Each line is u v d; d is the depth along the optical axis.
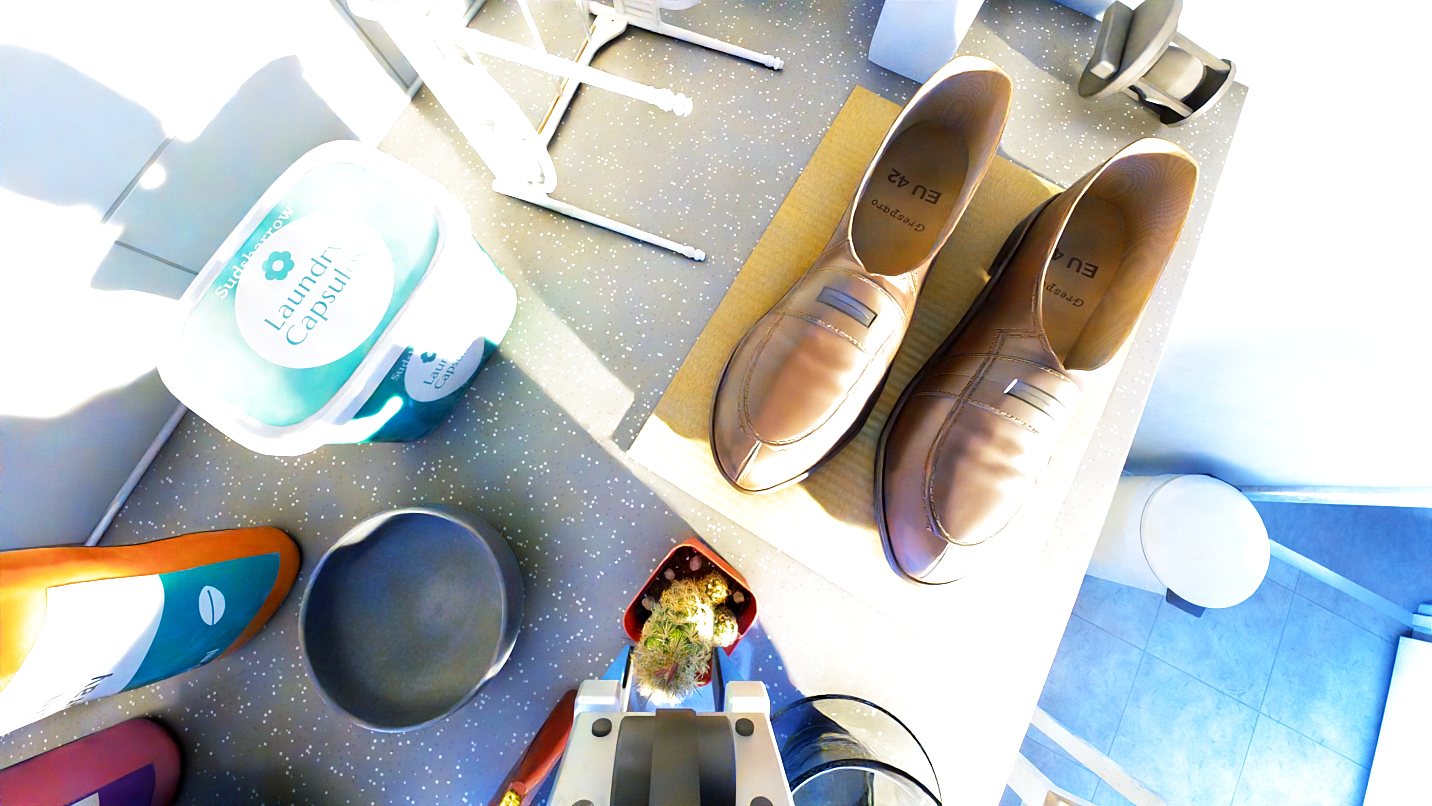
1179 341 0.618
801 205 0.322
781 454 0.256
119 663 0.204
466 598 0.272
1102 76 0.304
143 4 0.207
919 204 0.293
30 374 0.229
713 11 0.356
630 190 0.329
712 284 0.315
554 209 0.321
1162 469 0.969
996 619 0.273
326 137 0.307
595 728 0.128
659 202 0.327
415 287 0.222
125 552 0.207
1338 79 0.313
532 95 0.344
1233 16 0.313
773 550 0.284
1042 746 1.072
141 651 0.210
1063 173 0.329
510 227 0.324
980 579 0.277
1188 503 0.802
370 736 0.267
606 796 0.108
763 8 0.356
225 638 0.251
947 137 0.300
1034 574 0.280
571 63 0.187
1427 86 0.292
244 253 0.226
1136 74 0.298
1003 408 0.240
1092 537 0.284
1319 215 0.396
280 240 0.227
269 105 0.270
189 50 0.228
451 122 0.340
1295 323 0.504
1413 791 0.969
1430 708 1.000
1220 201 0.430
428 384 0.261
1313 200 0.388
